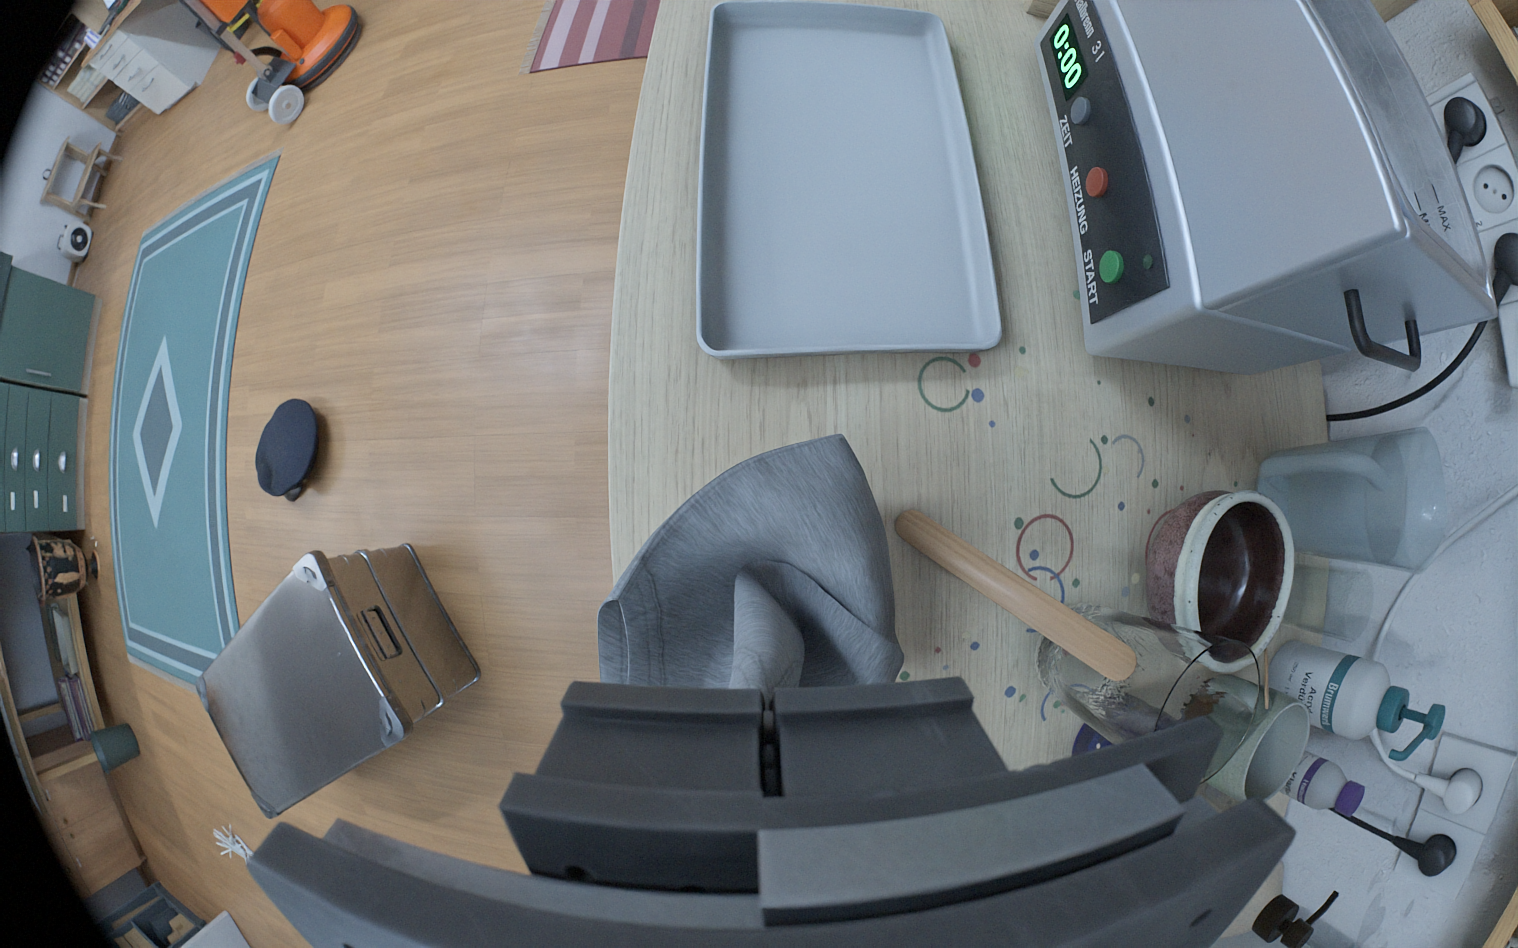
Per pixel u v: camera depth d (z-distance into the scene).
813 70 0.295
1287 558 0.264
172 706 0.687
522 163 1.080
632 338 0.271
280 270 0.932
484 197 1.060
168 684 0.696
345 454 0.962
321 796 0.839
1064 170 0.299
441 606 0.980
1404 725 0.241
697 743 0.051
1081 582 0.301
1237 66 0.142
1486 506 0.195
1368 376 0.323
